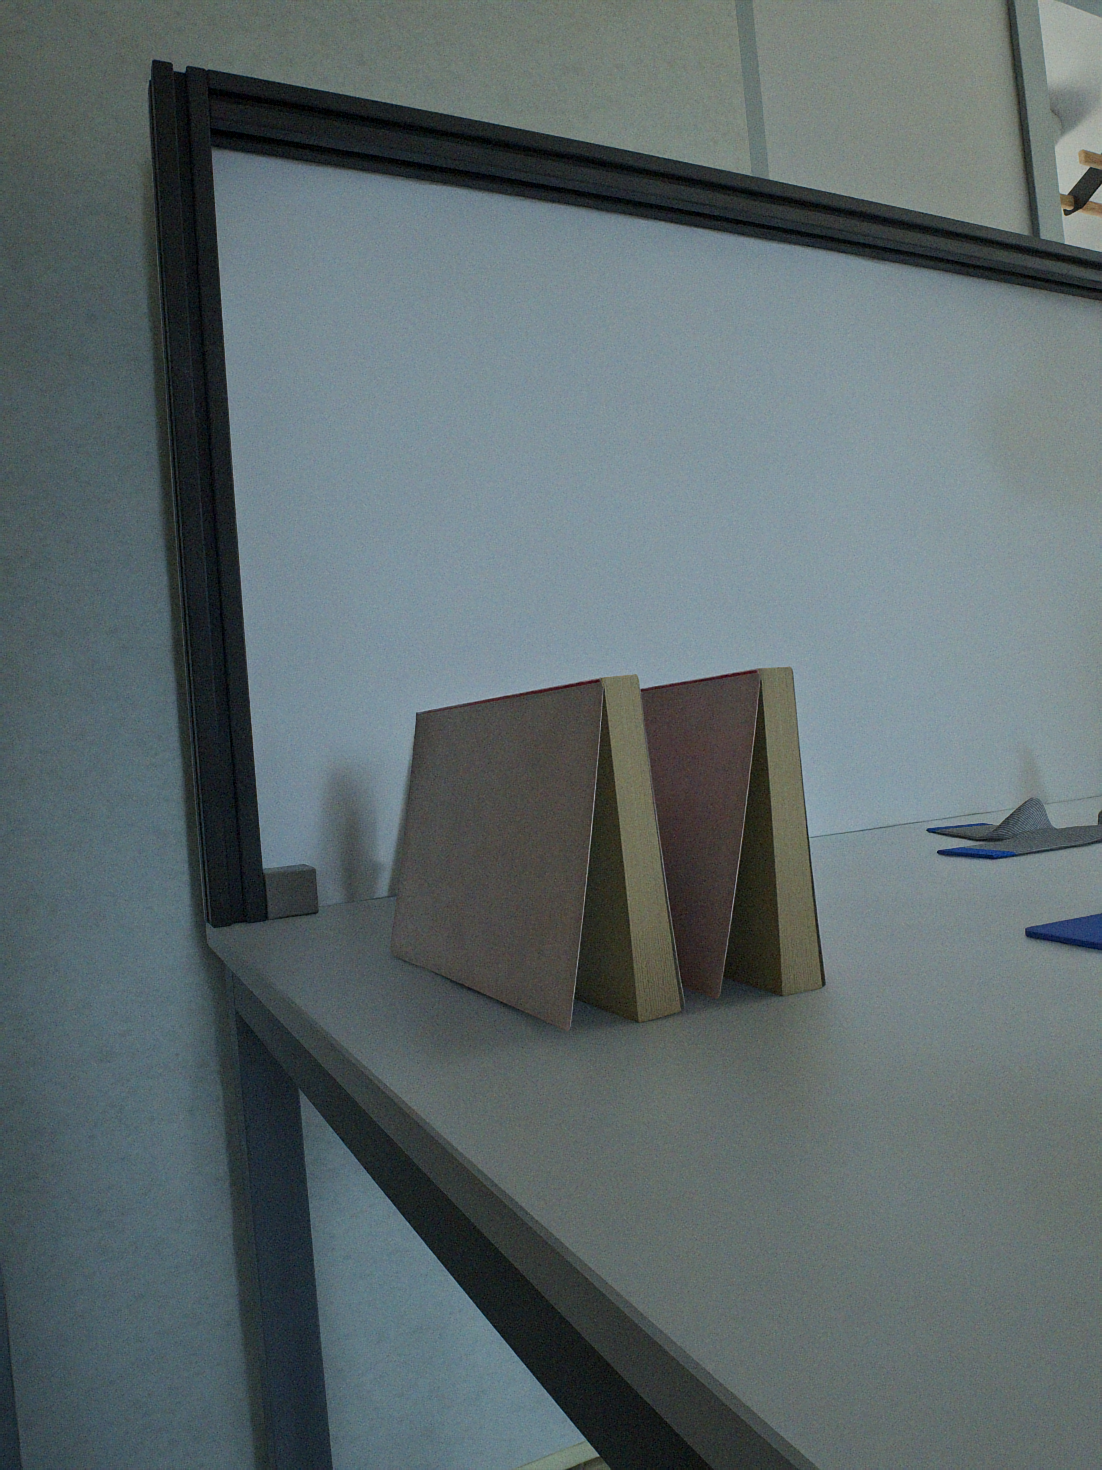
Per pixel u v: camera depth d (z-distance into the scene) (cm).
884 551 110.9
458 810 53.5
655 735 51.9
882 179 129.5
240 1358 88.0
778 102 122.9
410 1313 94.5
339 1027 44.8
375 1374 92.9
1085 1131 27.3
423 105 100.5
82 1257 83.2
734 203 99.5
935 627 113.6
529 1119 31.9
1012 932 52.7
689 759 48.5
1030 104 140.4
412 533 88.2
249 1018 69.4
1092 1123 27.8
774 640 104.0
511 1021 43.6
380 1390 93.0
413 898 57.5
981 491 117.7
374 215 88.0
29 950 82.7
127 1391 84.1
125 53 88.8
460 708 54.8
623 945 42.3
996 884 67.6
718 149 115.4
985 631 116.9
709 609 100.8
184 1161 86.9
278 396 83.8
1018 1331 18.7
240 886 77.8
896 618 111.2
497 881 48.3
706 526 101.1
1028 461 121.4
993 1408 16.6
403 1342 94.1
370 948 63.1
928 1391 17.3
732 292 103.9
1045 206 140.6
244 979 63.5
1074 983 42.0
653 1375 19.9
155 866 87.1
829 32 127.0
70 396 85.8
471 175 90.4
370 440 86.9
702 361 101.9
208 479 78.1
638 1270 22.2
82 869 84.7
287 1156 76.3
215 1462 86.7
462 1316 96.6
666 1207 25.1
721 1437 17.8
